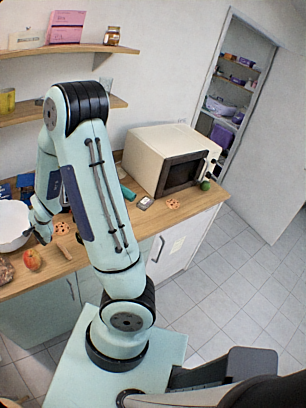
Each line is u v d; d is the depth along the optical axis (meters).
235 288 1.990
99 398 0.397
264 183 2.421
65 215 1.001
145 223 1.097
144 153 1.170
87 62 0.903
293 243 2.684
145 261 1.313
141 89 1.230
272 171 2.304
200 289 1.908
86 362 0.468
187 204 1.282
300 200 2.116
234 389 0.074
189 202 1.300
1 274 0.651
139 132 1.222
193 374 0.380
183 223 1.326
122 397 0.411
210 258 2.203
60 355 1.177
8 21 0.501
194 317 1.688
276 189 2.318
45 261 0.797
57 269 0.790
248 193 2.626
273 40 1.616
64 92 0.291
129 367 0.472
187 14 1.011
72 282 0.933
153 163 1.140
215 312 1.759
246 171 2.571
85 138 0.328
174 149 1.164
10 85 0.716
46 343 1.206
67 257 0.831
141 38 0.982
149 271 1.471
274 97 2.025
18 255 0.771
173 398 0.132
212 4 1.033
